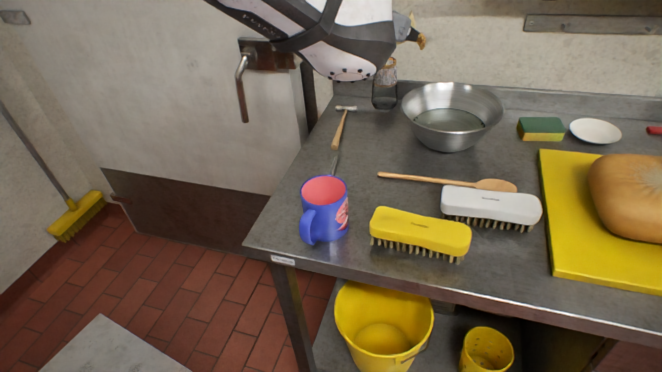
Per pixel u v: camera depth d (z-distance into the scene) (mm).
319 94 1256
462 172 891
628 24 873
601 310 614
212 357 1523
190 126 1402
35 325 1698
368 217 808
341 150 994
